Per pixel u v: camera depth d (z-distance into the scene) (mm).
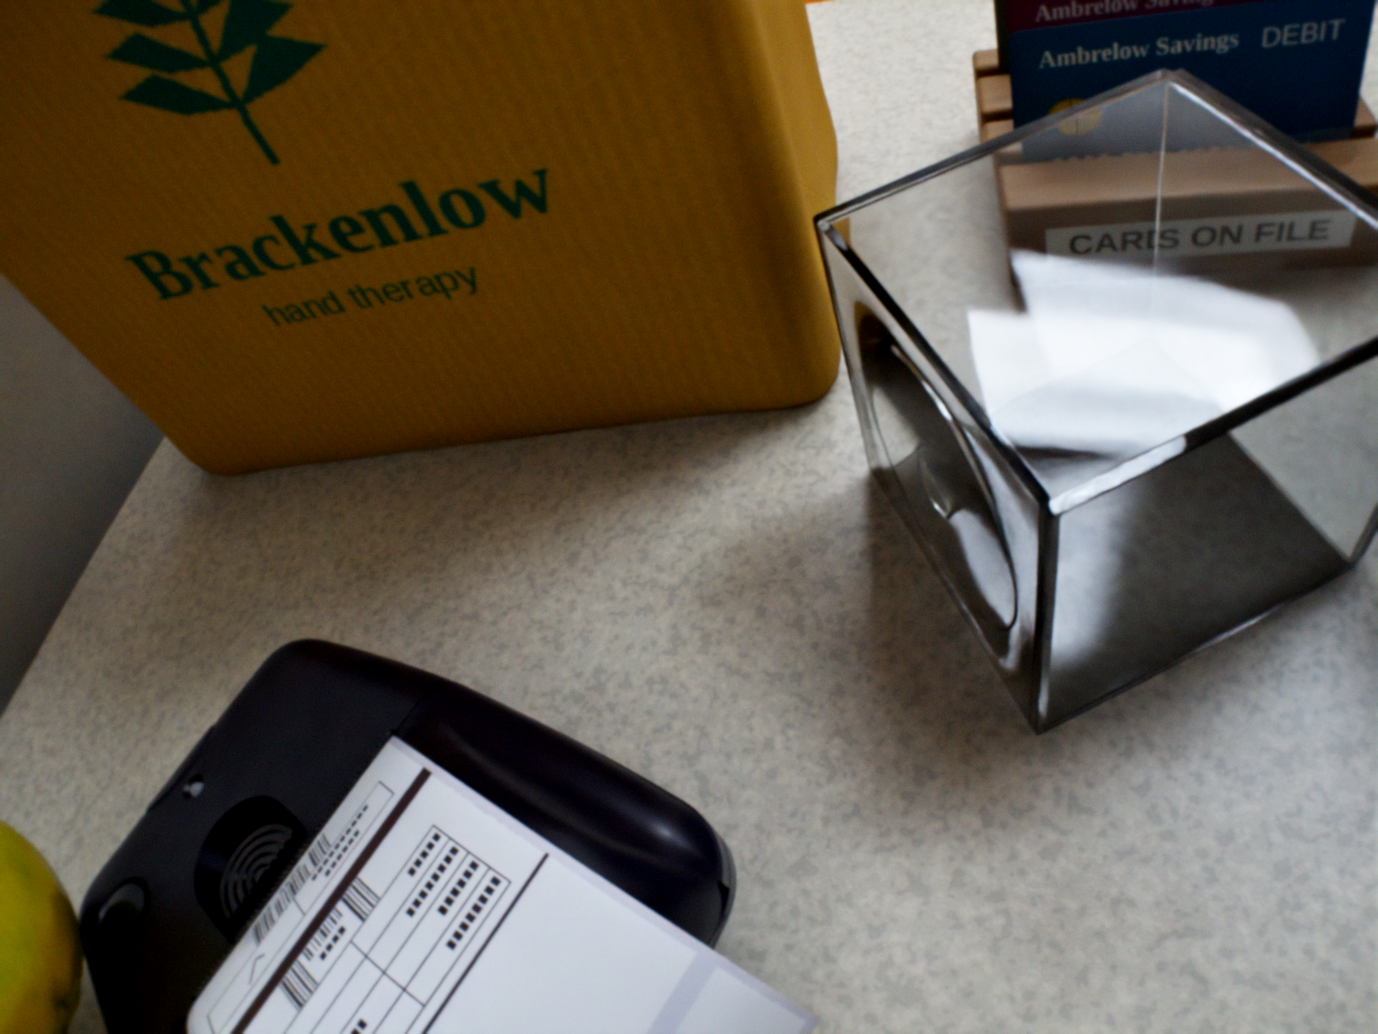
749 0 165
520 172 190
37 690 265
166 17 164
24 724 258
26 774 246
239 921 159
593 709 209
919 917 164
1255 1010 139
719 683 204
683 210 194
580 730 207
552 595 230
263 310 230
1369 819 150
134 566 284
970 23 329
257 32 166
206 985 151
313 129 184
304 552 264
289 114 182
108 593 280
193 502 293
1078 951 153
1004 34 253
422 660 230
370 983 122
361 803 149
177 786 185
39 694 263
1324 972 139
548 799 145
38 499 305
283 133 186
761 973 166
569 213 198
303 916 135
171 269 220
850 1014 158
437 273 216
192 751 192
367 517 265
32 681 268
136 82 176
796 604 210
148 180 198
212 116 183
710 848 149
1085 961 152
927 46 327
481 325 229
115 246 215
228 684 244
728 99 171
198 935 158
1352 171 200
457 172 191
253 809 178
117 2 162
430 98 177
